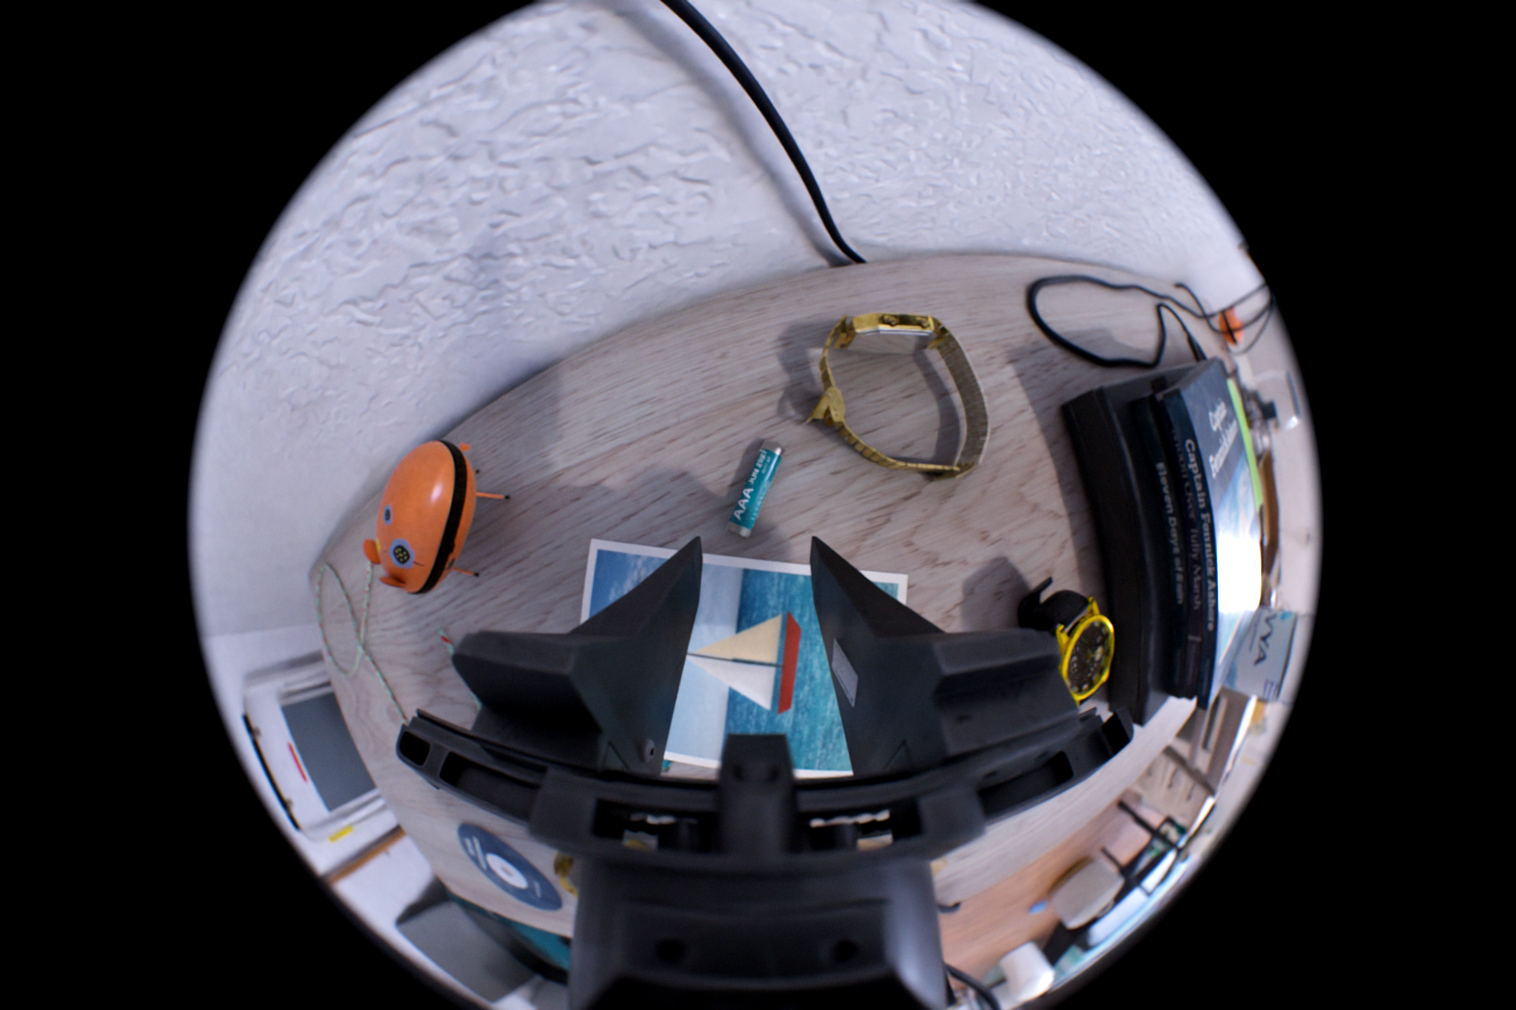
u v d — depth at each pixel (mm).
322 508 162
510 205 79
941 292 170
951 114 67
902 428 169
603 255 133
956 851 155
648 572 170
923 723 50
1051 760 52
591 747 53
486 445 181
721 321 176
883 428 169
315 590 196
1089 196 93
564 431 178
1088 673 114
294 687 256
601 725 55
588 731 55
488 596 178
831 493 170
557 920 167
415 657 181
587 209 102
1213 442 71
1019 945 793
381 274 64
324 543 206
